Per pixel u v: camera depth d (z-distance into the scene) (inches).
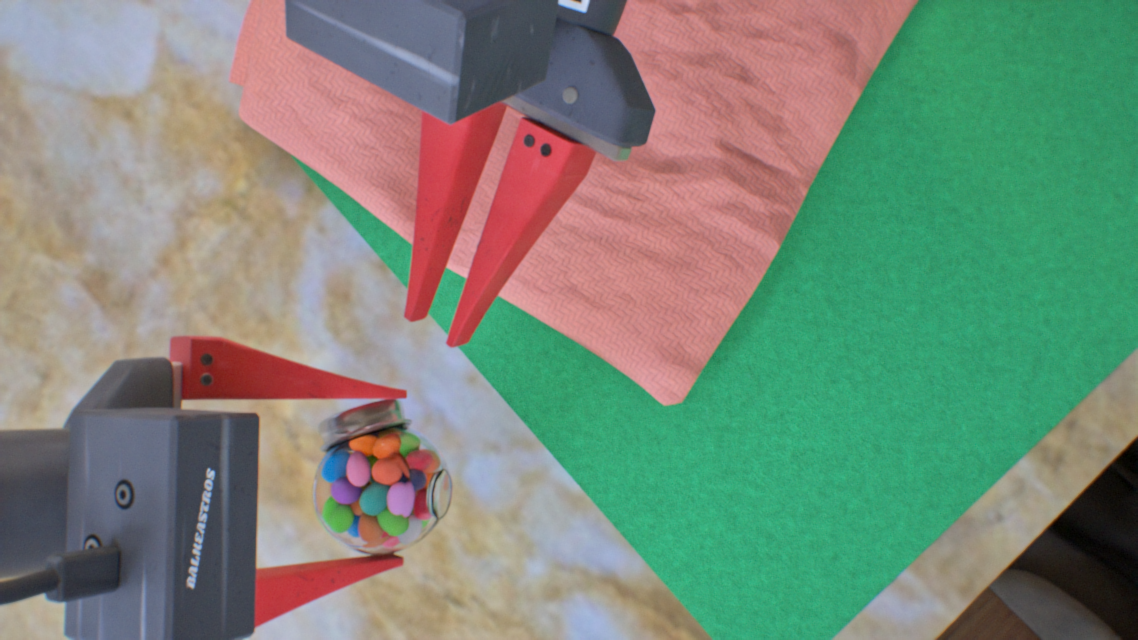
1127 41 18.72
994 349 17.68
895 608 16.96
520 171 13.00
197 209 19.08
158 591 9.72
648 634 17.08
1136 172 18.20
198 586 9.99
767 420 17.63
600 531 17.47
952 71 18.77
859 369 17.73
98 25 20.00
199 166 19.26
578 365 18.00
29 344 18.71
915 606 16.95
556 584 17.33
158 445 9.78
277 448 18.06
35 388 18.53
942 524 17.12
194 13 19.94
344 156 18.10
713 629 16.96
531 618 17.23
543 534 17.51
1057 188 18.21
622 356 17.27
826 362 17.78
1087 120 18.45
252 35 18.54
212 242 18.93
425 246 14.17
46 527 11.53
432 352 18.28
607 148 12.59
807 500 17.31
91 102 19.66
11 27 20.09
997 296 17.87
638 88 12.56
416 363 18.25
